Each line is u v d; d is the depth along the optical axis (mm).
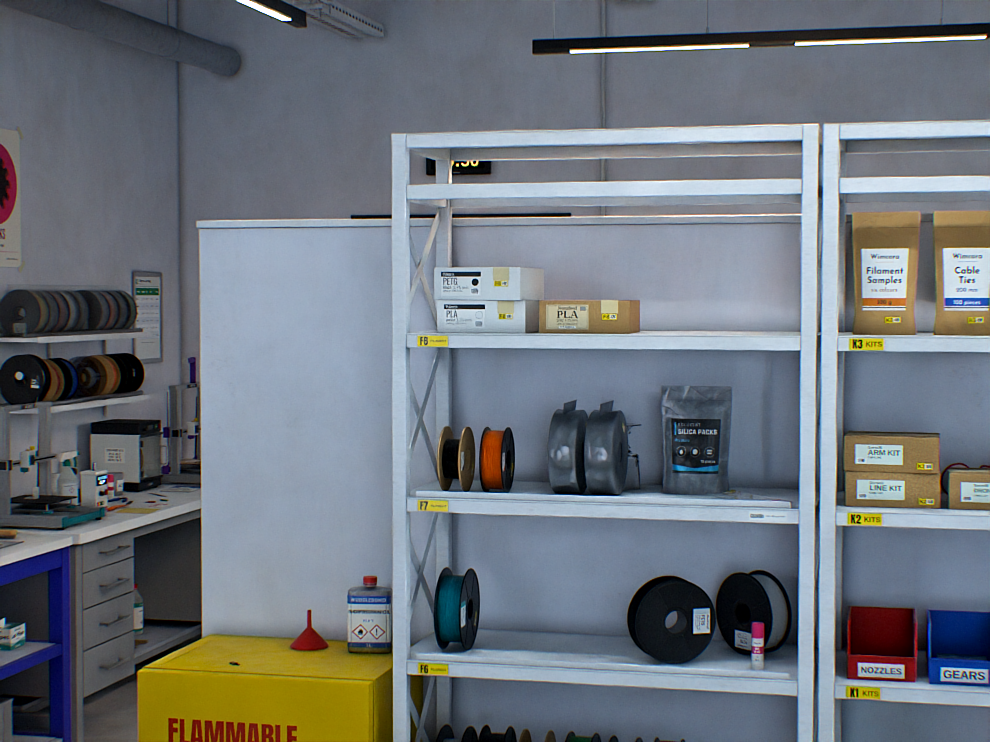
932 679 3859
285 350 4593
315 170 9020
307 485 4595
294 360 4588
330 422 4572
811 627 3866
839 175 4185
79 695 6692
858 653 4124
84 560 6718
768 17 8430
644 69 8586
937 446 3860
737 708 4346
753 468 4310
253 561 4641
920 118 8280
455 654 4166
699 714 4370
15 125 7525
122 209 8546
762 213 8478
